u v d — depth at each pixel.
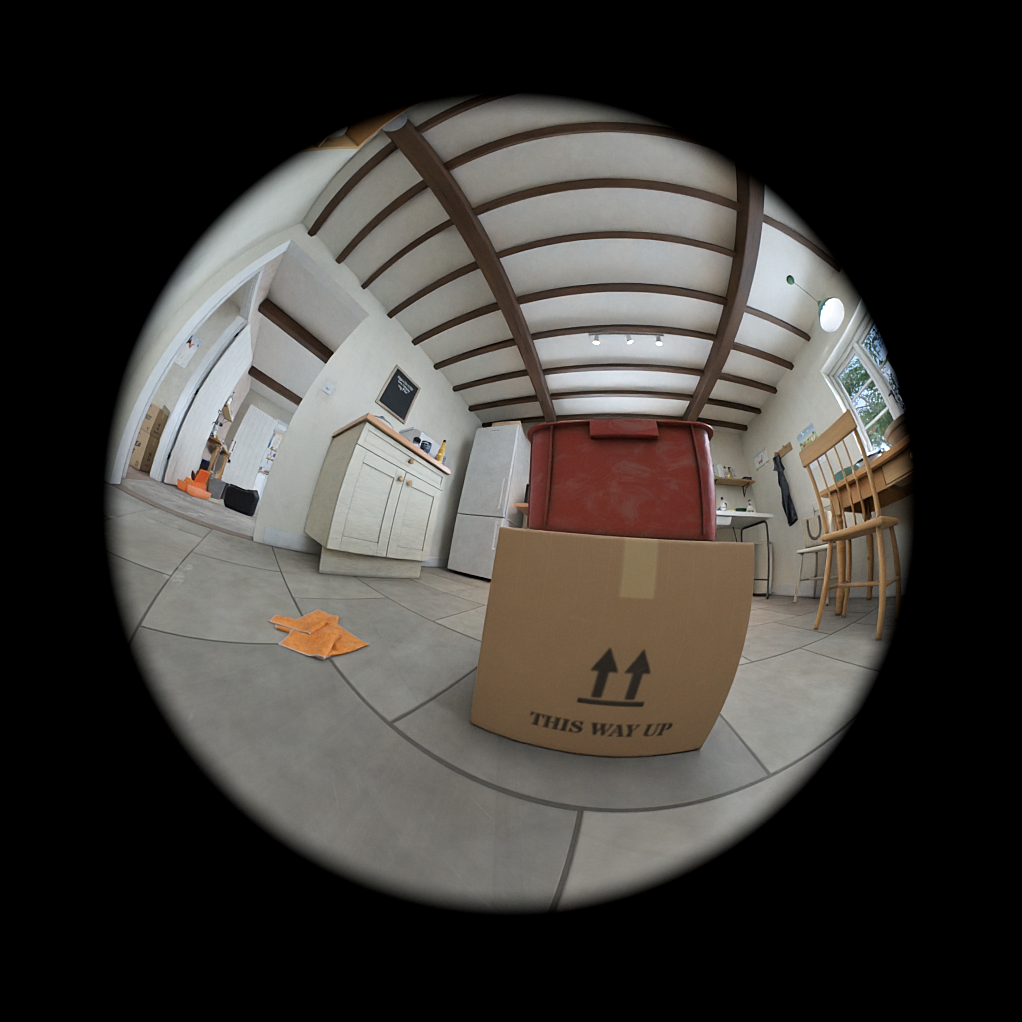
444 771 0.113
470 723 0.226
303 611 0.371
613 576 0.236
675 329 1.028
